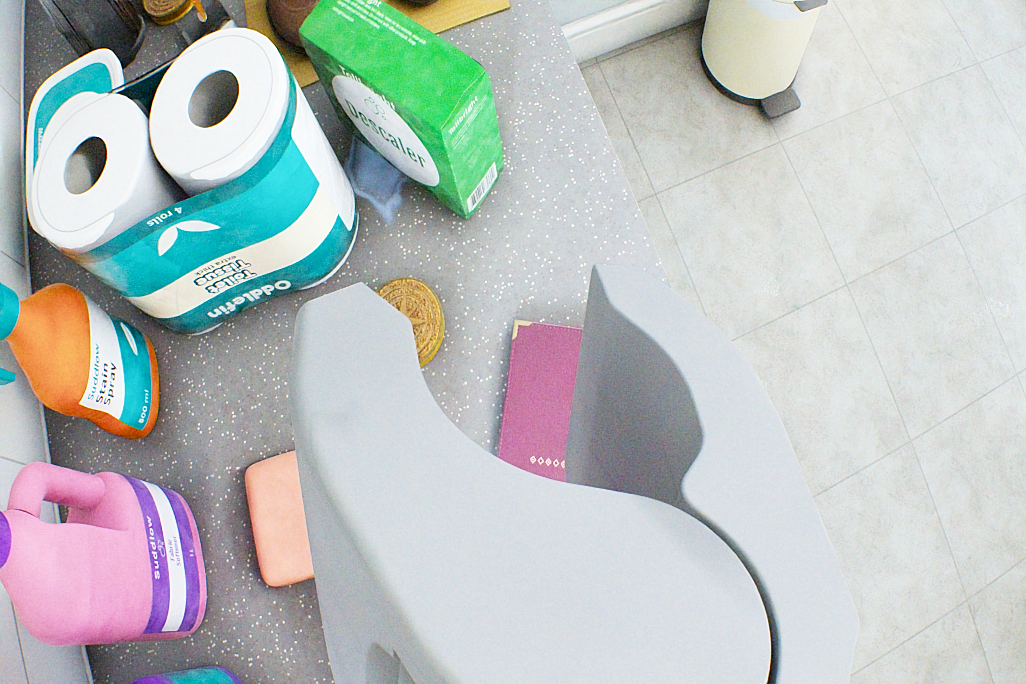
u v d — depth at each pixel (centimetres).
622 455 16.9
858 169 162.8
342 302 15.9
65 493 45.1
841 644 9.7
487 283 63.9
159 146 46.5
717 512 11.4
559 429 59.2
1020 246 156.0
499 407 61.3
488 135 58.9
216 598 58.6
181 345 64.3
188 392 63.2
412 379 13.2
